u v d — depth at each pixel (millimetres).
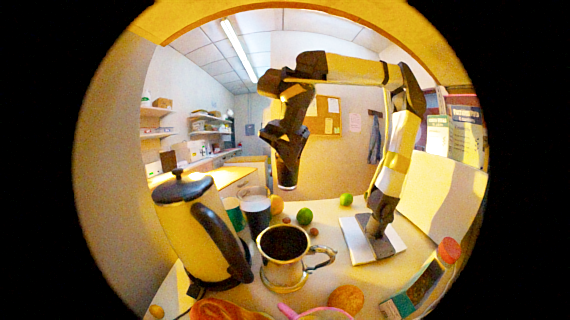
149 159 932
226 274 141
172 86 1092
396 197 176
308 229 328
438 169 131
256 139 4439
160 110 834
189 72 1359
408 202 254
